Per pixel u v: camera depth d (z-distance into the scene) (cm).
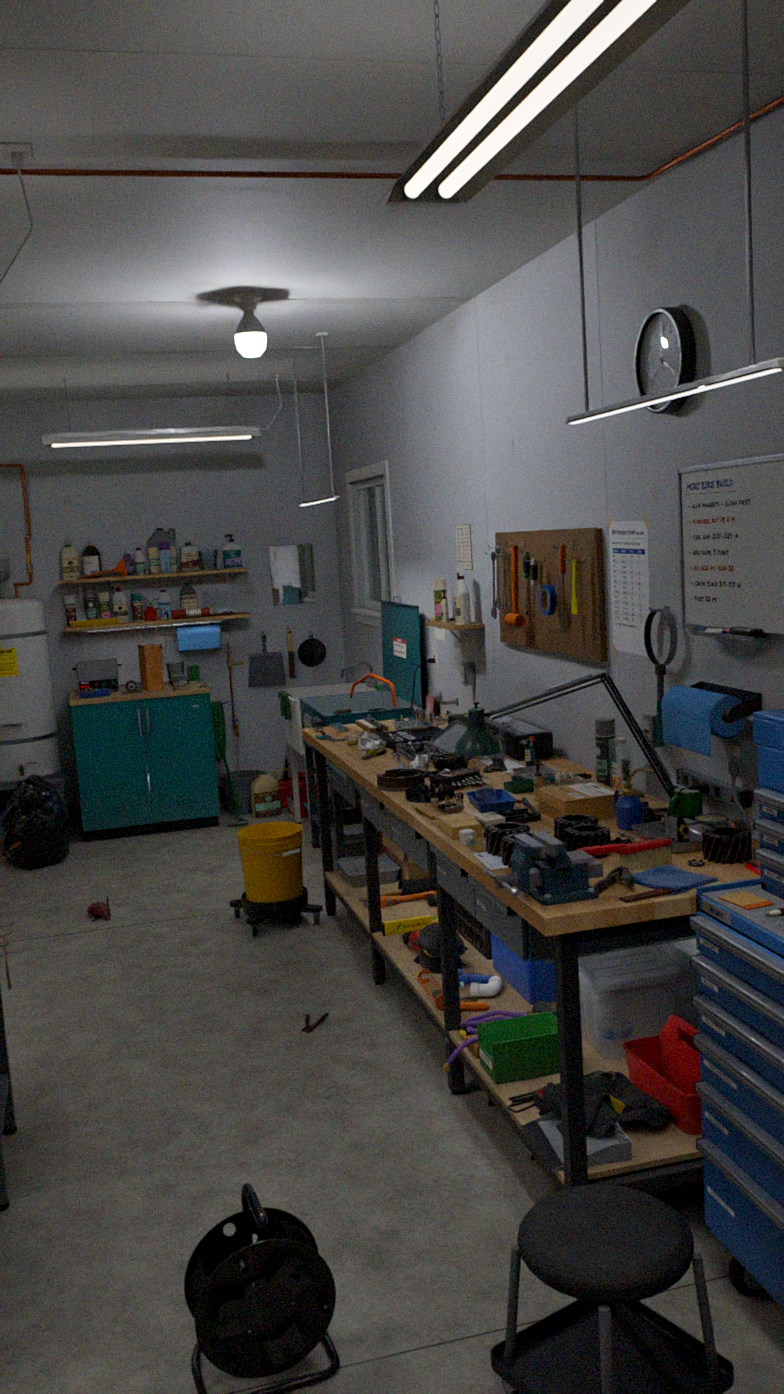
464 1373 256.5
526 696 493.2
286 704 720.6
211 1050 428.6
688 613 352.6
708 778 348.7
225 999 475.8
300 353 631.9
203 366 655.9
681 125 301.6
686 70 264.5
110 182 318.4
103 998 485.2
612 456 394.4
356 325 558.6
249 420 799.6
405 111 278.9
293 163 312.2
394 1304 280.9
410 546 642.3
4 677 724.7
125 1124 377.5
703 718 323.6
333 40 236.5
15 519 769.3
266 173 314.1
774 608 308.6
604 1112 310.4
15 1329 280.6
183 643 788.6
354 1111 376.4
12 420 762.3
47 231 362.6
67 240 374.4
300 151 302.9
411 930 474.8
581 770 430.8
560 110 178.6
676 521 356.7
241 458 801.0
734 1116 252.2
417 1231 309.7
